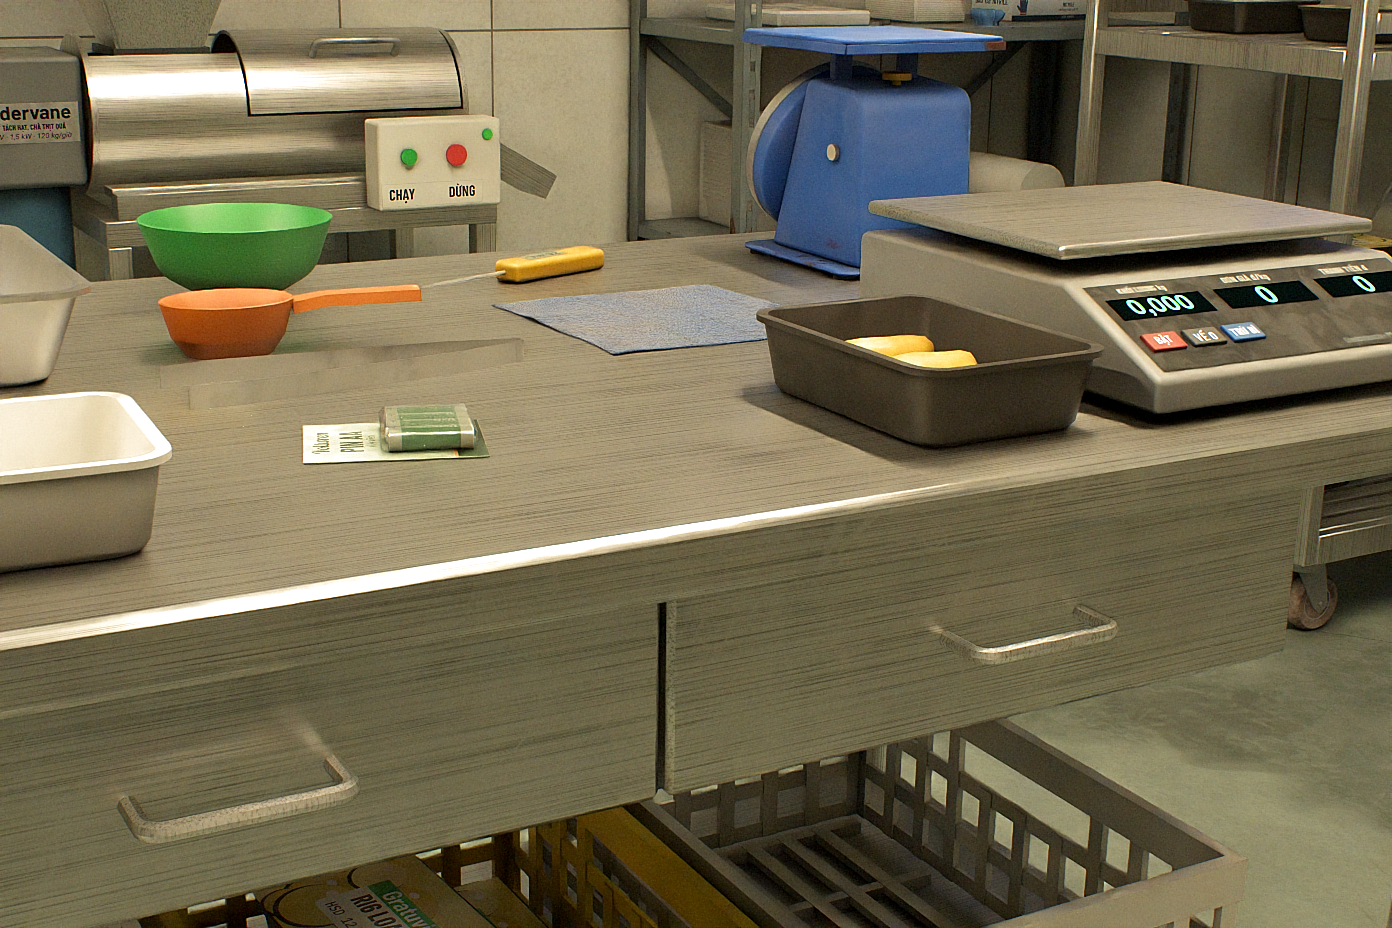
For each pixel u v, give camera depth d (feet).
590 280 5.317
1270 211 4.611
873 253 4.659
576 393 4.070
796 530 3.300
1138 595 3.888
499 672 3.195
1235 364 3.955
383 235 11.894
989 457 3.640
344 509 3.261
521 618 3.075
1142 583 3.885
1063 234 4.224
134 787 2.928
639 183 12.632
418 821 3.191
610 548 3.130
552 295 5.101
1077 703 9.306
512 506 3.292
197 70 9.783
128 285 5.140
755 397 4.062
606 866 5.319
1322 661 9.887
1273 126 11.804
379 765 3.127
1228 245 4.559
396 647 2.993
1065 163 14.112
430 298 5.035
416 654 3.109
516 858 5.704
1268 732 9.010
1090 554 3.793
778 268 5.545
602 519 3.230
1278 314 4.156
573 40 12.190
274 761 3.033
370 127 9.823
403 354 4.280
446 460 3.560
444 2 11.708
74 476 2.877
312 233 4.823
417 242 12.017
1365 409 4.047
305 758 3.058
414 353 4.291
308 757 3.060
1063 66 14.000
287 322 4.386
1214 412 4.002
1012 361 3.668
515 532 3.155
